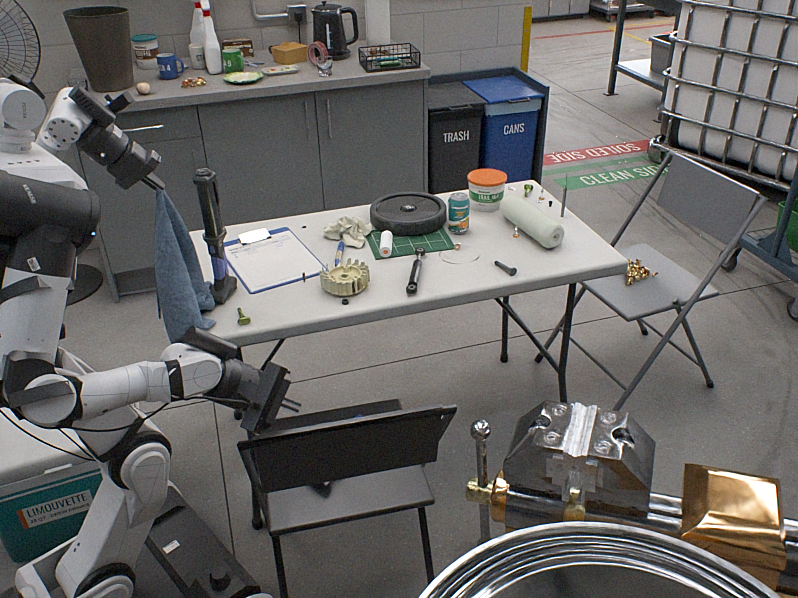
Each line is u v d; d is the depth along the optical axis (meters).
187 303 1.742
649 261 2.588
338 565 2.057
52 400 1.077
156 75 3.111
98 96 2.871
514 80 3.771
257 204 3.219
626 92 5.714
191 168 3.048
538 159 3.765
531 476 1.749
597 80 6.008
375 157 3.271
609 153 4.638
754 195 2.256
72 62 3.236
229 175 3.113
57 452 1.963
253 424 1.242
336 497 1.695
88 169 2.926
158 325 3.104
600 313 3.102
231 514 2.222
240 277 1.977
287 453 1.429
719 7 3.819
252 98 2.974
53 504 2.026
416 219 2.166
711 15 3.904
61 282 1.085
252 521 2.160
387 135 3.234
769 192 4.088
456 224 2.140
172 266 1.726
